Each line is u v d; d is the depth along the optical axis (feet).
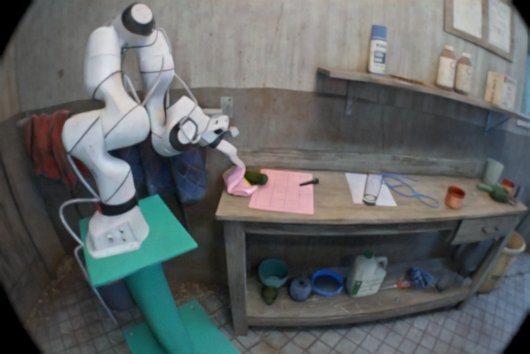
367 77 2.624
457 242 3.029
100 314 3.822
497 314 3.651
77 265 4.815
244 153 3.753
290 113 3.571
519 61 2.912
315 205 2.982
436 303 3.843
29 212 3.781
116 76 1.829
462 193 2.958
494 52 2.904
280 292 4.226
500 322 3.413
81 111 3.465
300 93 3.446
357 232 2.934
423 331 3.850
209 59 3.236
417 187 3.474
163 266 4.926
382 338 3.880
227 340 3.871
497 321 3.474
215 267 4.876
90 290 4.288
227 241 2.974
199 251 4.691
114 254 2.042
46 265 3.936
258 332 4.122
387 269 4.691
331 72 2.615
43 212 4.289
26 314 2.902
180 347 3.167
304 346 3.860
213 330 4.035
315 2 2.889
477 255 5.048
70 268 4.664
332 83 3.384
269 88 3.418
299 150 3.732
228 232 2.913
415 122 3.588
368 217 2.784
